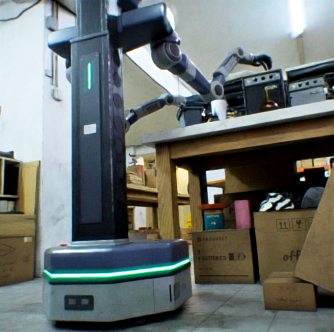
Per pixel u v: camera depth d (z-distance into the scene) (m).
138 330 0.937
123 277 0.957
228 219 2.232
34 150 2.408
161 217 1.629
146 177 4.457
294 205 1.668
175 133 1.607
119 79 1.209
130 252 0.984
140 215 7.811
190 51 4.354
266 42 4.242
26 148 2.444
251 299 1.237
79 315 0.951
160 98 1.660
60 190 2.488
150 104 1.636
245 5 3.498
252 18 3.727
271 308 1.071
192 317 1.039
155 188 4.377
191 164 2.058
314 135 1.403
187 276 1.173
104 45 1.164
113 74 1.164
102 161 1.093
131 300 0.958
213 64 4.741
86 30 1.217
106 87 1.134
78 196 1.100
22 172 2.386
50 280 0.996
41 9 2.595
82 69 1.174
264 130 1.493
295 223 1.481
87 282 0.957
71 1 2.738
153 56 1.353
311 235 1.048
